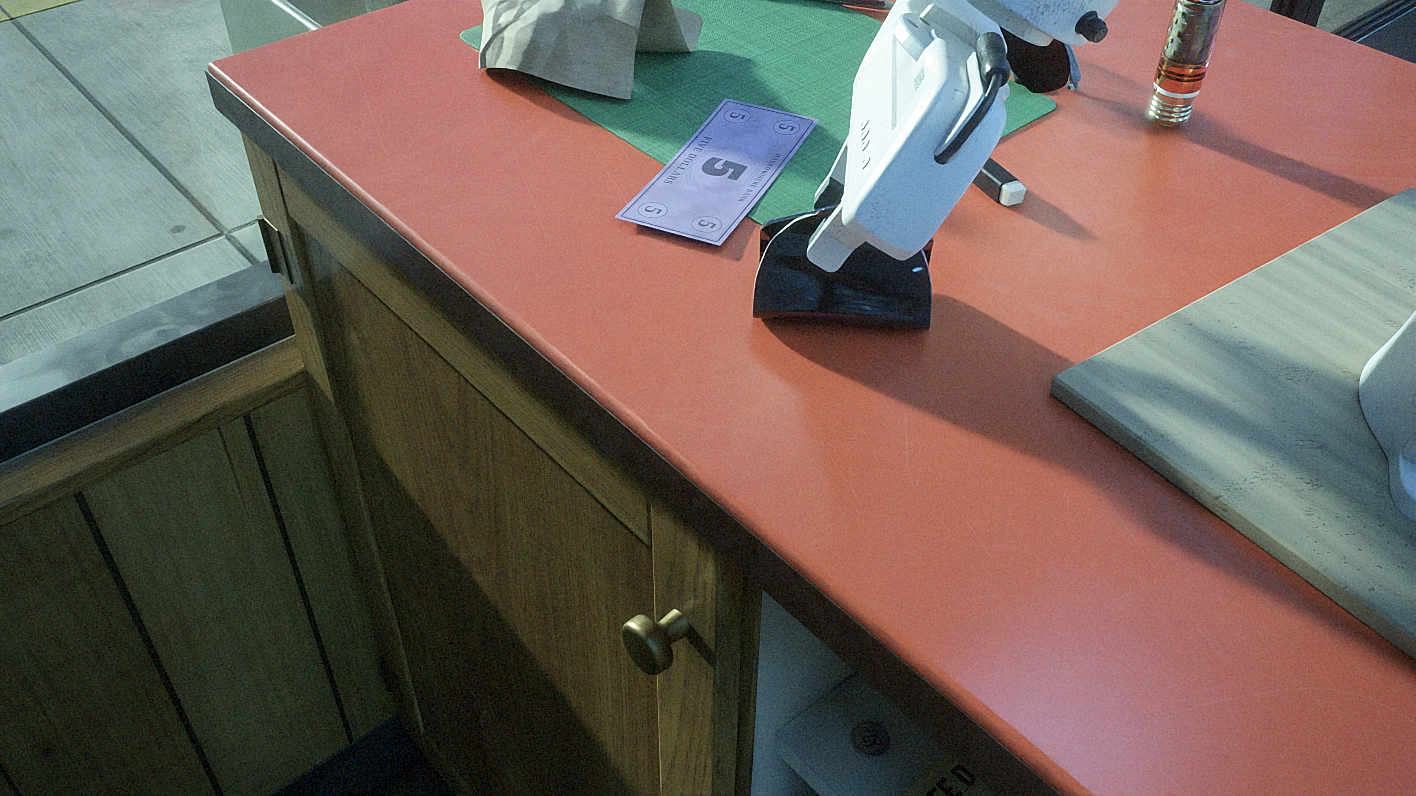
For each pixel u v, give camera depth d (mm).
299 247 912
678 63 855
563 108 809
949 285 666
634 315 644
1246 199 732
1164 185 743
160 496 1043
